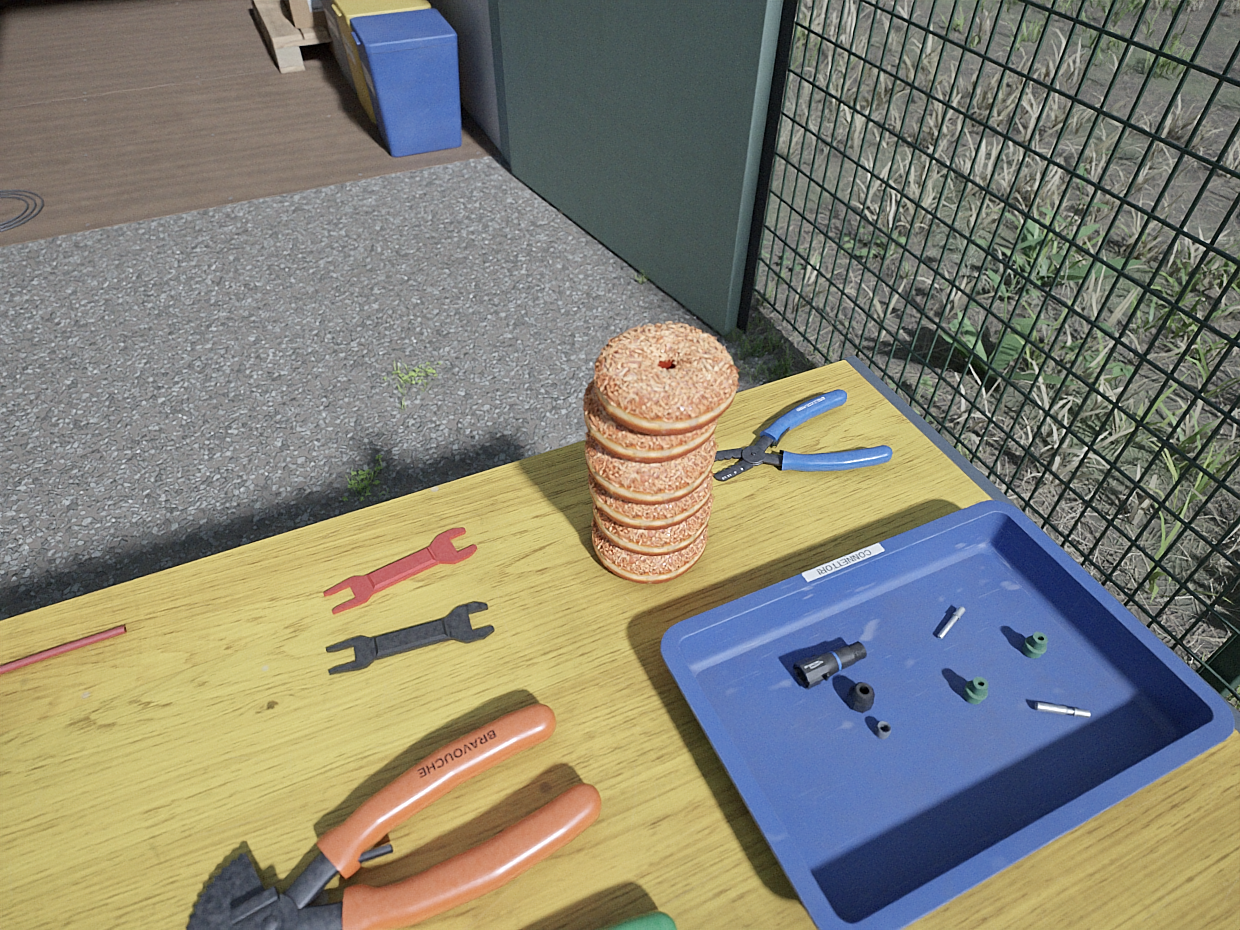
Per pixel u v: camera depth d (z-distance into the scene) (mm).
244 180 2846
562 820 483
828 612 619
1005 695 573
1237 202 1115
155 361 2137
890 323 2299
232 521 1755
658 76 2012
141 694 569
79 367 2116
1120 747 547
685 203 2128
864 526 686
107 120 3182
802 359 2178
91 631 604
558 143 2541
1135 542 1419
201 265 2465
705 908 477
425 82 2833
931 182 2667
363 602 624
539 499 703
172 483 1831
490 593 633
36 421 1970
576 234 2584
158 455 1893
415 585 637
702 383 505
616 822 511
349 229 2625
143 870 488
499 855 471
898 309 2348
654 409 497
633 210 2344
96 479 1837
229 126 3157
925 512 698
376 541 668
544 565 653
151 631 605
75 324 2247
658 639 606
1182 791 530
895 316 2323
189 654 592
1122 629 575
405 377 2080
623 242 2458
